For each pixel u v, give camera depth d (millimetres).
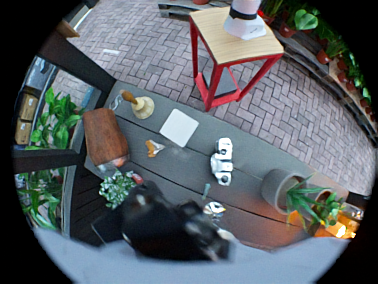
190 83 1432
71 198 451
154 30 1448
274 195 353
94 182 637
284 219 452
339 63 1006
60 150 370
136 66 1453
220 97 1265
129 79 1455
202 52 1428
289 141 1396
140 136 470
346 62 812
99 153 321
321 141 1377
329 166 1370
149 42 1450
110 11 1480
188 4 1145
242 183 459
